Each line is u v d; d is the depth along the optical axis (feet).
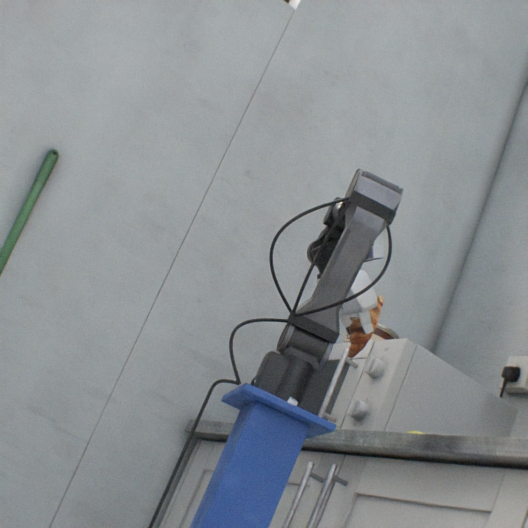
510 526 4.436
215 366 7.805
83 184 7.407
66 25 7.461
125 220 7.550
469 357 8.407
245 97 8.199
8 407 6.945
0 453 6.879
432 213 9.078
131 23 7.741
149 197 7.670
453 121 9.335
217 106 8.056
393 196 5.385
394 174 8.901
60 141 7.348
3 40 7.195
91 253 7.385
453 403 6.736
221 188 7.996
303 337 5.374
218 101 8.065
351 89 8.760
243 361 7.934
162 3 7.898
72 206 7.346
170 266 7.701
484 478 4.757
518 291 8.308
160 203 7.712
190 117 7.921
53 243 7.243
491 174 9.512
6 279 7.037
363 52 8.876
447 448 4.905
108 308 7.408
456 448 4.848
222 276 7.919
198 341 7.754
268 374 5.285
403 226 8.890
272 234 8.192
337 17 8.772
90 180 7.439
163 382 7.569
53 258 7.231
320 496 5.586
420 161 9.072
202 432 7.281
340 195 8.577
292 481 6.179
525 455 4.416
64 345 7.205
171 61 7.886
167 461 7.515
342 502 5.625
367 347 6.936
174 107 7.858
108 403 7.328
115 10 7.682
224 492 4.992
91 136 7.478
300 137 8.431
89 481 7.187
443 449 4.927
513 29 9.908
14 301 7.050
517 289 8.333
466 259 9.202
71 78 7.441
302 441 5.157
